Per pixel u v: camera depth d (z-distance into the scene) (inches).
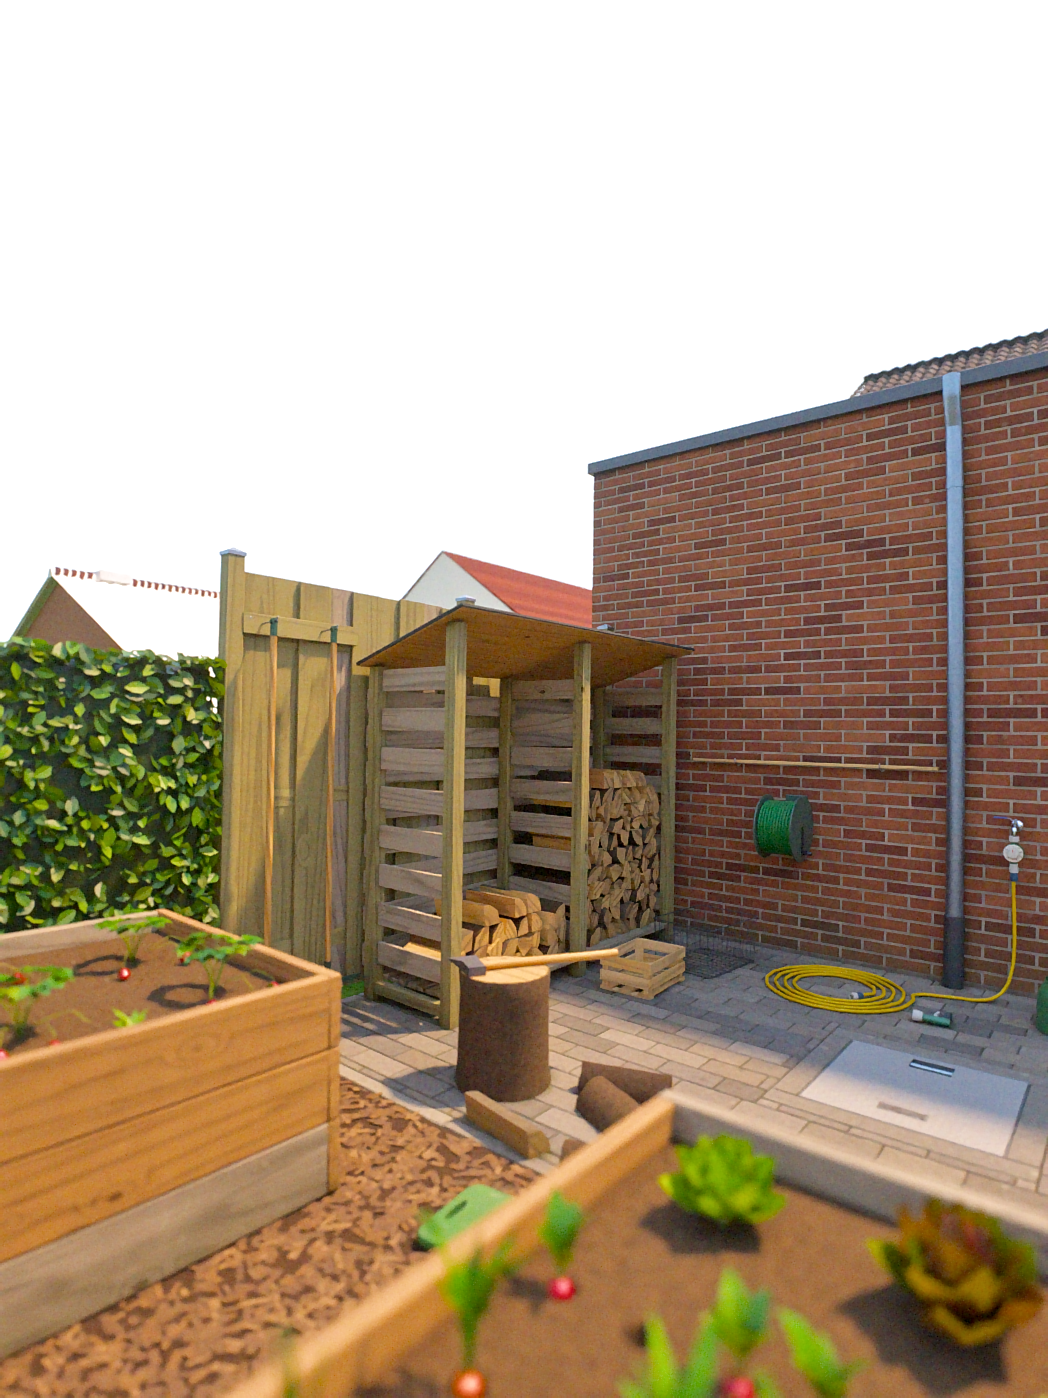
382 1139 85.38
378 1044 111.61
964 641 140.30
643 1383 30.79
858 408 154.98
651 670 186.19
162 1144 62.10
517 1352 32.35
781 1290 36.20
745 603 171.09
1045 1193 75.32
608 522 195.59
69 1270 56.31
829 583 159.18
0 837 90.86
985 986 138.60
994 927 137.87
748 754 169.64
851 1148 84.43
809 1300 35.56
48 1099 55.54
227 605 113.27
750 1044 113.80
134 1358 53.68
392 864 139.44
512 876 156.34
